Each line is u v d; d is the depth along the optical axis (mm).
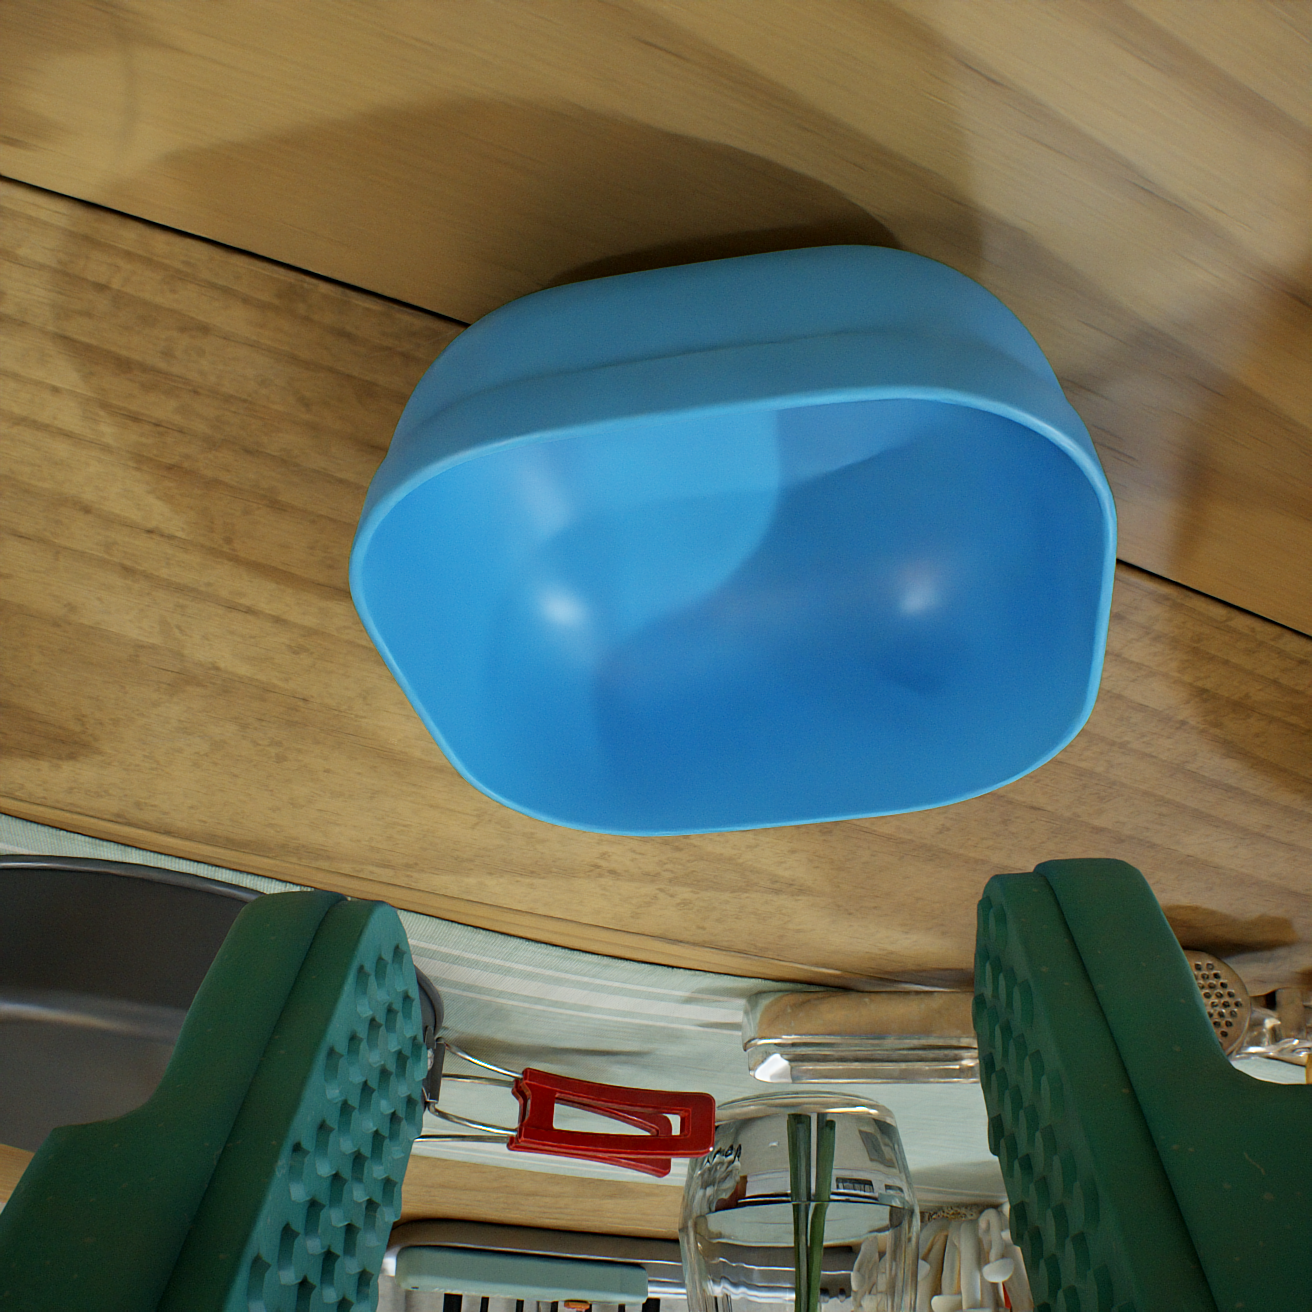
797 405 147
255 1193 65
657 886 354
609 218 181
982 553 222
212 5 152
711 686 240
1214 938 392
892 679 234
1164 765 305
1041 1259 73
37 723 288
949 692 229
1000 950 88
